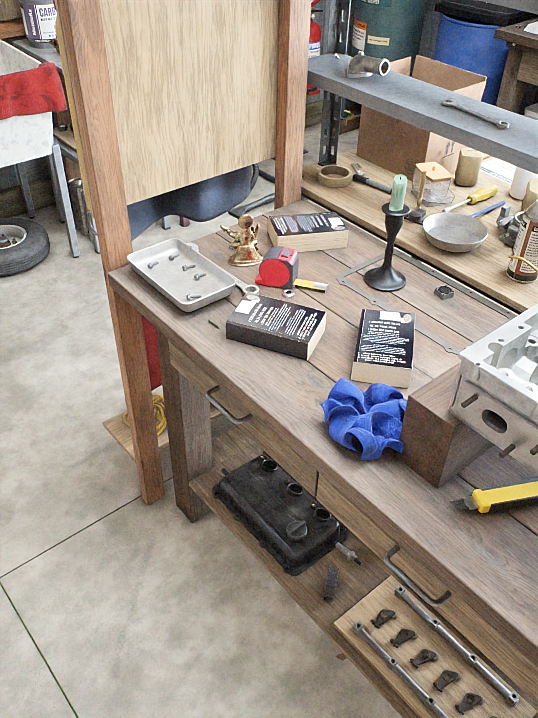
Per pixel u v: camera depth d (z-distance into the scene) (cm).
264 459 188.3
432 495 103.4
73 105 129.4
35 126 267.7
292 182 173.4
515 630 87.3
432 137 173.8
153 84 137.4
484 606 90.4
